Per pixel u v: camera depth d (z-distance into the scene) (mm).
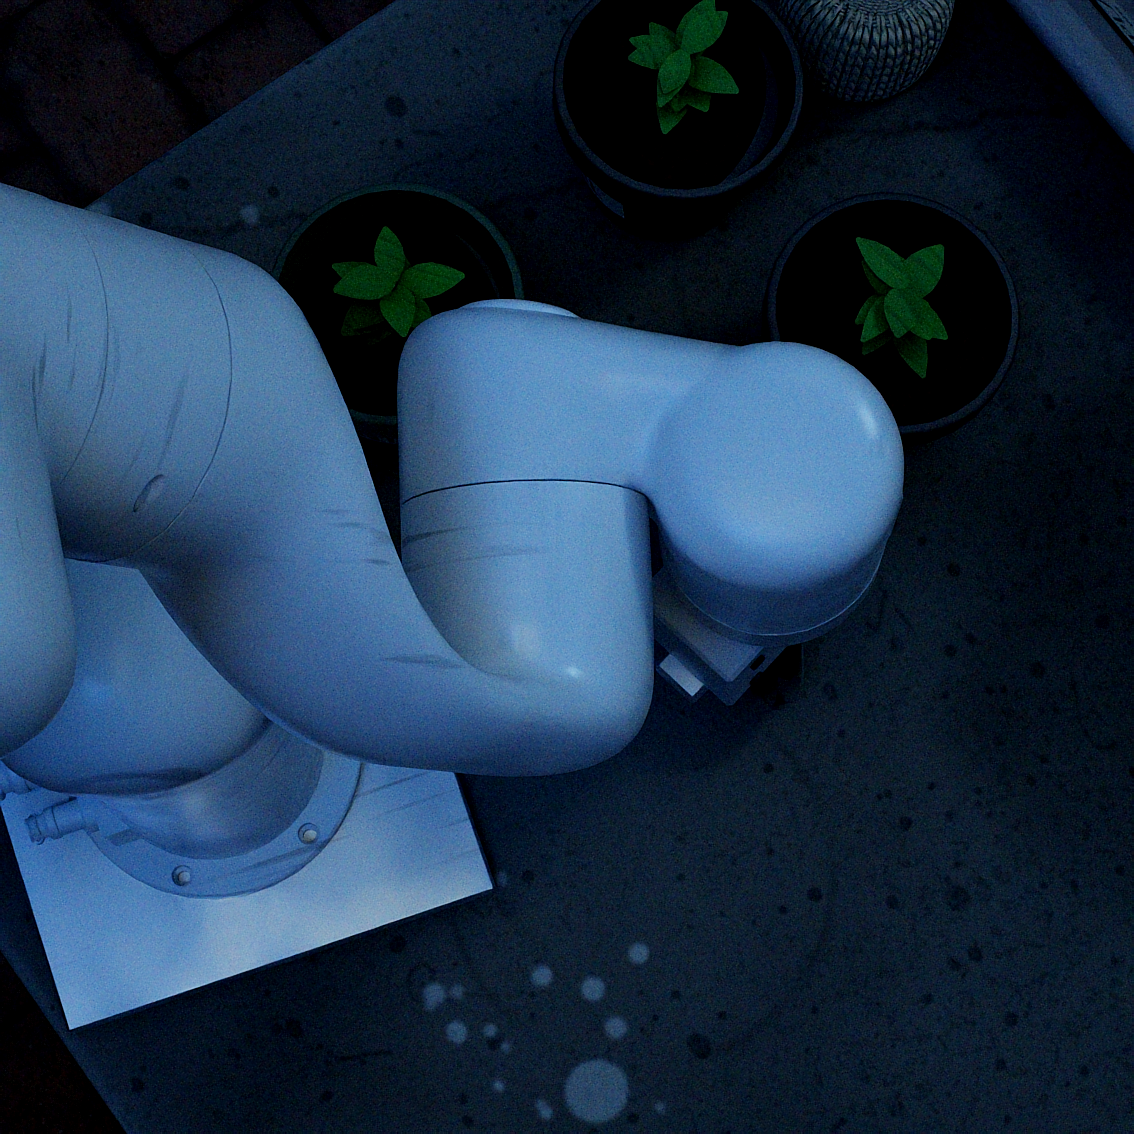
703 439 719
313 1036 1038
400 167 1111
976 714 1062
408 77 1119
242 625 651
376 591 642
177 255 600
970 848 1052
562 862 1052
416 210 1020
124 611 742
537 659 713
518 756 710
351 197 1008
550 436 723
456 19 1125
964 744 1060
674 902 1048
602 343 729
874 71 1069
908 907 1047
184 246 610
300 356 617
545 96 1117
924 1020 1038
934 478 1082
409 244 1017
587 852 1052
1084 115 1114
